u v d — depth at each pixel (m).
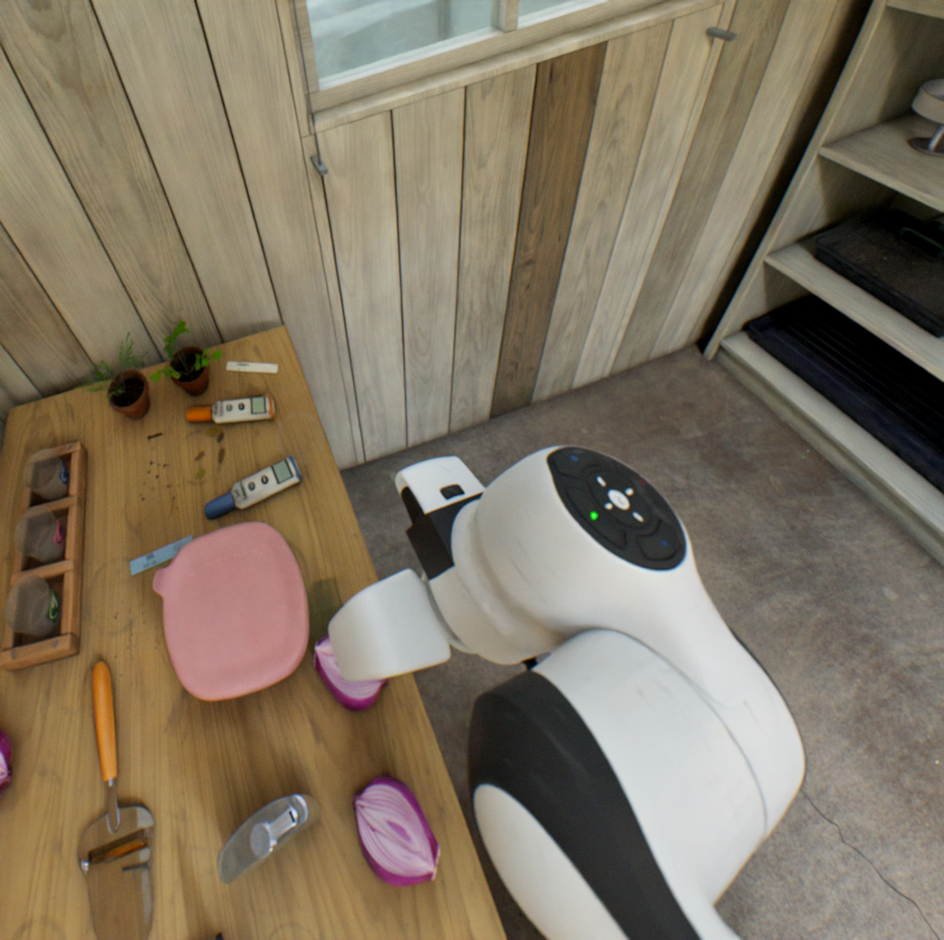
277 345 0.924
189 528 0.704
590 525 0.247
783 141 1.037
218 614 0.556
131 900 0.425
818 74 0.951
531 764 0.195
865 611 0.895
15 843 0.476
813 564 0.982
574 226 1.048
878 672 0.820
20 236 0.815
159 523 0.720
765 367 1.245
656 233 1.118
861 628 0.877
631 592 0.233
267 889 0.416
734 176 1.066
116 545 0.708
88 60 0.685
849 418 1.094
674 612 0.223
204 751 0.509
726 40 0.811
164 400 0.888
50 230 0.819
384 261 0.995
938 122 0.864
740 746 0.193
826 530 1.020
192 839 0.455
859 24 0.902
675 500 1.159
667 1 0.837
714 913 0.149
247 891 0.418
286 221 0.895
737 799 0.180
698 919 0.147
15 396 1.019
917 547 0.940
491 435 1.406
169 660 0.584
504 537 0.286
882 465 1.002
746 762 0.189
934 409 1.044
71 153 0.753
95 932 0.412
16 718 0.567
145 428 0.852
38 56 0.670
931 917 0.589
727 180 1.068
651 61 0.854
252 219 0.879
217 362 0.926
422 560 0.356
